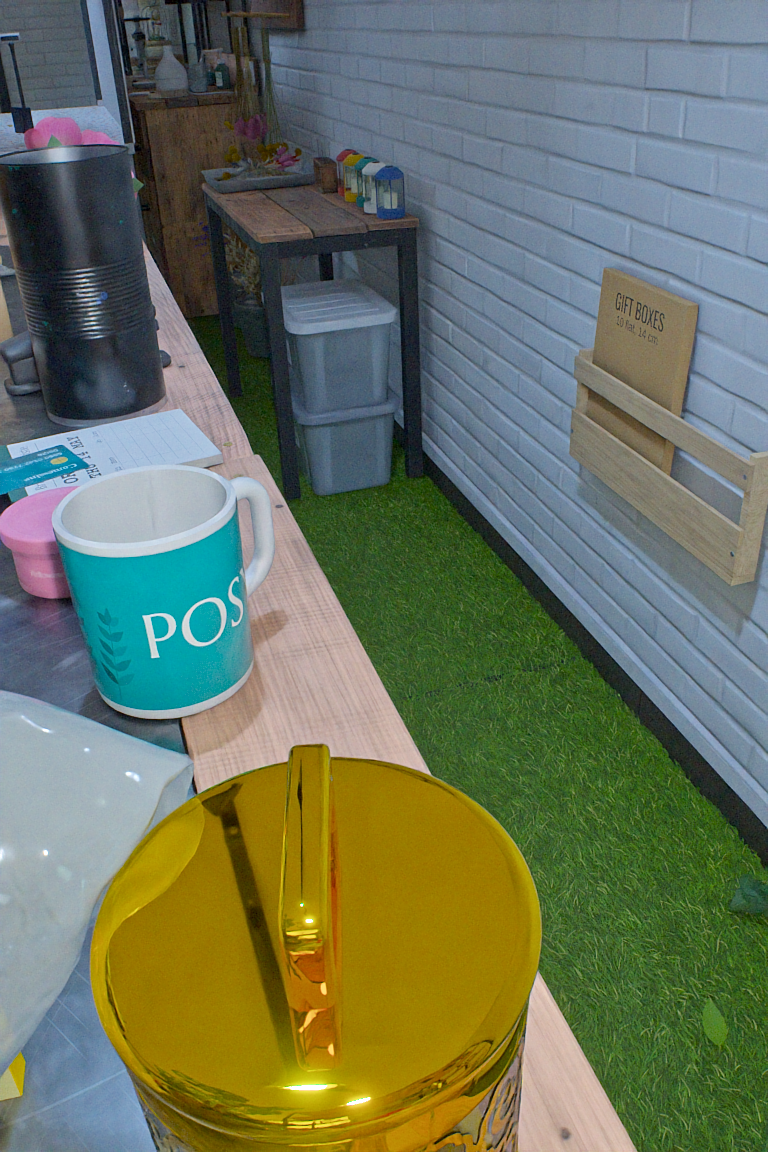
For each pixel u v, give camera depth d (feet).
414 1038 0.626
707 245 4.501
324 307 8.269
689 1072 4.040
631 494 5.255
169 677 1.434
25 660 1.638
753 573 4.544
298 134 11.441
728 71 4.111
